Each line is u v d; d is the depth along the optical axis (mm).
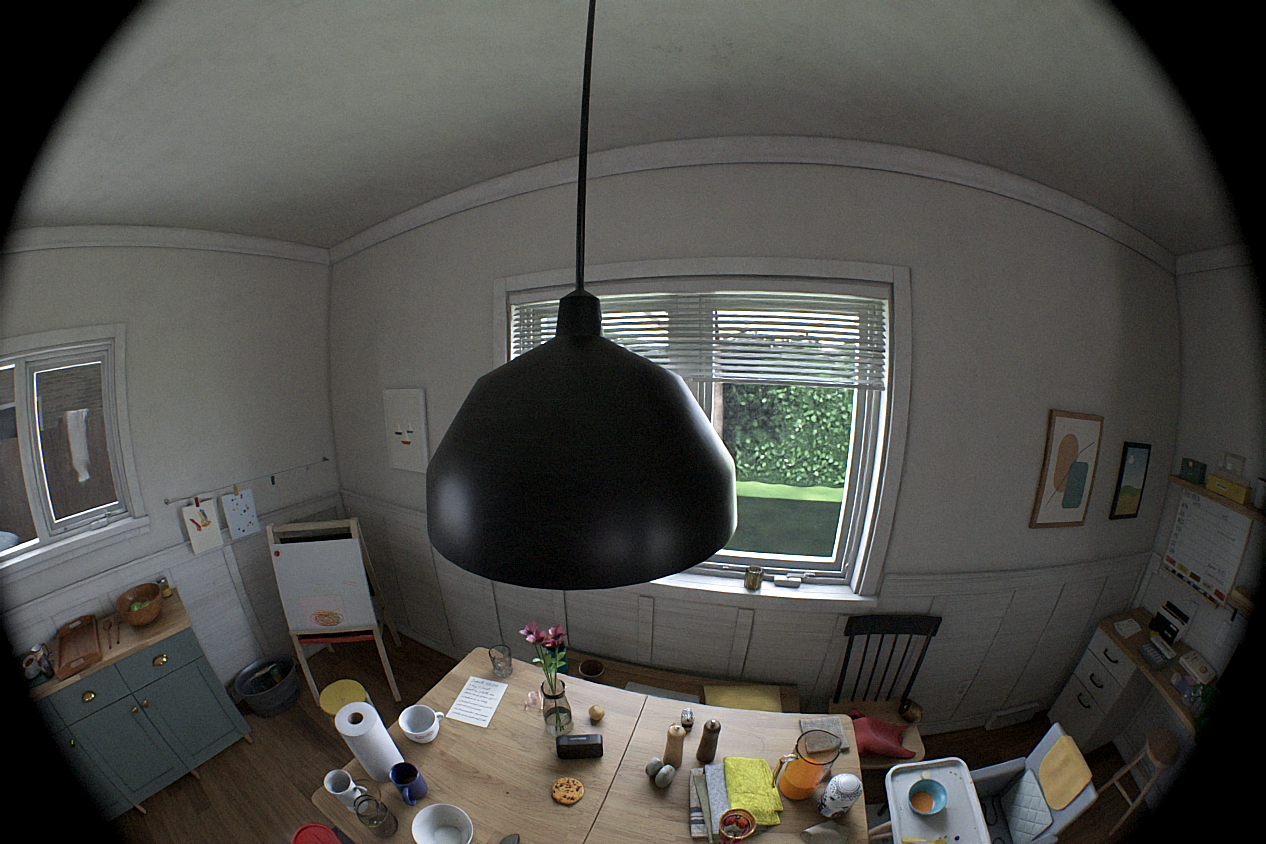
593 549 310
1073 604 857
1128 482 684
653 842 548
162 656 574
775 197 1119
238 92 364
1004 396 954
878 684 1256
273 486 1632
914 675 1084
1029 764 369
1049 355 846
